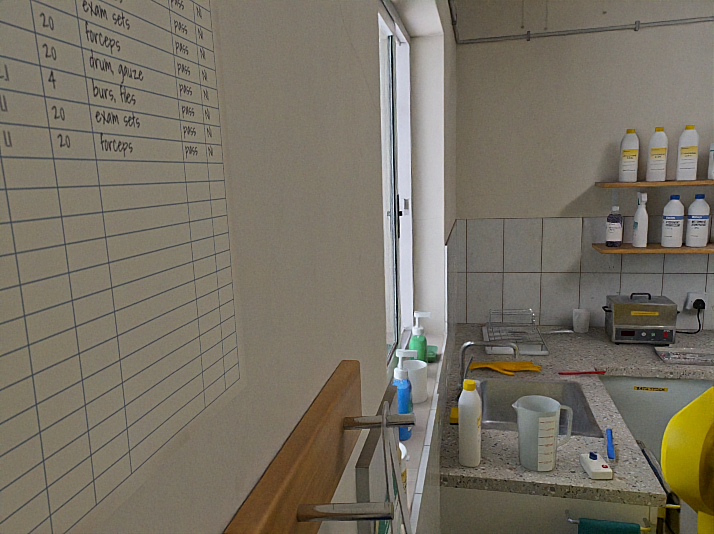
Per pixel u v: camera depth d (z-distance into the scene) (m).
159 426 0.221
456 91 3.023
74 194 0.174
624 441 1.848
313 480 0.372
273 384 0.349
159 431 0.221
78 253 0.176
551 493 1.624
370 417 0.450
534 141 2.992
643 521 1.575
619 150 2.918
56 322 0.167
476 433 1.694
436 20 1.814
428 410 1.530
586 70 2.881
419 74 2.045
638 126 2.881
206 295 0.258
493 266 3.149
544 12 2.871
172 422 0.231
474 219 3.122
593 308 3.083
